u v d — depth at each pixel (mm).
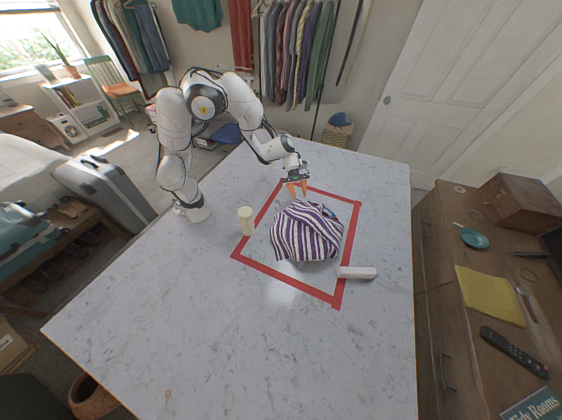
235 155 1412
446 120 1696
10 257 1064
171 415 552
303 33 1466
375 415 557
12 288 1373
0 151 1554
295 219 842
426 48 1433
